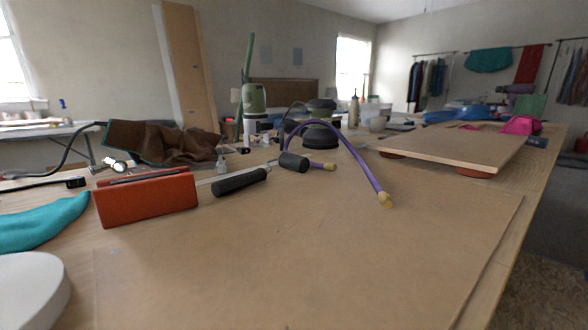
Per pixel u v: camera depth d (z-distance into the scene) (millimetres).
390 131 1018
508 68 3887
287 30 3905
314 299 206
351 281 224
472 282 221
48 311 188
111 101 2655
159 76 2895
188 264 249
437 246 272
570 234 1716
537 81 3669
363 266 243
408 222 321
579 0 3209
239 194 425
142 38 2701
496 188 437
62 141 2473
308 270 238
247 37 3494
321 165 534
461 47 4302
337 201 383
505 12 3774
